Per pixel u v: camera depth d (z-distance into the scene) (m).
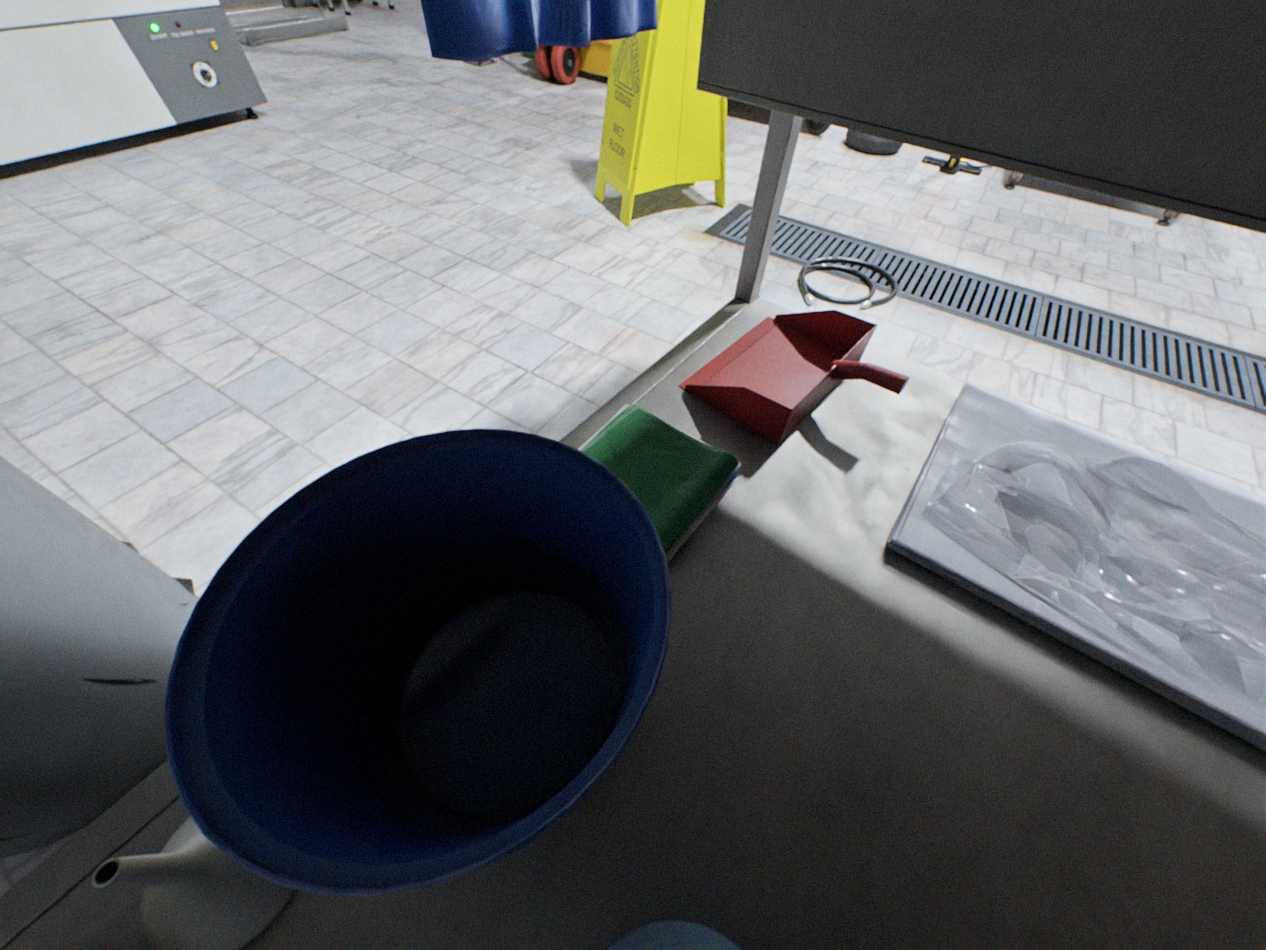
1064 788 0.467
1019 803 0.458
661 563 0.321
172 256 1.386
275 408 1.036
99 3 1.602
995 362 1.244
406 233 1.529
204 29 1.819
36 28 1.527
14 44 1.507
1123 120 0.264
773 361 0.850
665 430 0.674
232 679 0.286
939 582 0.598
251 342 1.168
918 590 0.590
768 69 0.347
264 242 1.457
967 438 0.719
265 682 0.310
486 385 1.110
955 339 1.300
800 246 1.618
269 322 1.219
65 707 0.491
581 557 0.455
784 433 0.718
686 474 0.629
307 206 1.611
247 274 1.347
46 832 0.548
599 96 2.496
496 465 0.395
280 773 0.282
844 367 0.726
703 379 0.813
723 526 0.636
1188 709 0.517
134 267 1.343
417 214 1.611
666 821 0.437
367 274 1.374
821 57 0.325
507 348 1.196
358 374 1.114
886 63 0.307
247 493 0.899
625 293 1.372
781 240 1.608
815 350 0.875
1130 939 0.403
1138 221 1.813
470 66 2.732
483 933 0.387
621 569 0.396
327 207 1.613
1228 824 0.455
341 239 1.488
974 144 0.306
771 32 0.332
